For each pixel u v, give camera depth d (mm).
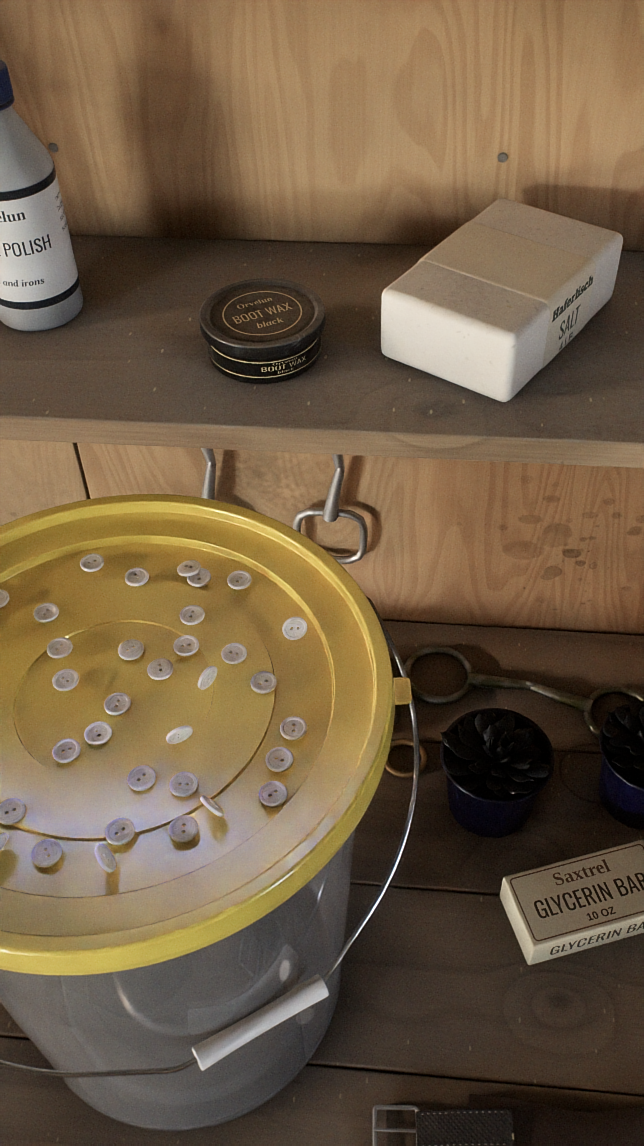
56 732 595
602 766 949
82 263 813
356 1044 833
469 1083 812
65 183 815
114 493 1048
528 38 708
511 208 748
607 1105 799
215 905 506
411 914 907
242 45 729
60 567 686
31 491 1057
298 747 585
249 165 790
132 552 694
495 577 1082
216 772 572
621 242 721
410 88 739
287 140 774
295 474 1007
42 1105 808
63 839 548
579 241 714
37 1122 799
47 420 682
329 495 992
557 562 1058
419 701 1063
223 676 618
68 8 722
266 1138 788
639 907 870
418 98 743
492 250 707
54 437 691
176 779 567
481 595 1104
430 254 705
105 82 756
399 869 936
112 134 783
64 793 565
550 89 730
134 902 517
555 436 657
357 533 1056
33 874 535
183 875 526
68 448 1011
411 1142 784
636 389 688
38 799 563
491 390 673
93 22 727
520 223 733
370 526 1047
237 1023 645
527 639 1116
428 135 761
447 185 787
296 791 558
